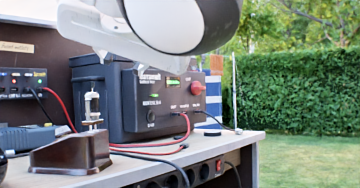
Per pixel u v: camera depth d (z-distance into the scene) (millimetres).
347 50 4840
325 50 5111
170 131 929
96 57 818
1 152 393
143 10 227
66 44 935
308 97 5230
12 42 799
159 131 892
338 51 4959
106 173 488
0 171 374
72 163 483
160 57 437
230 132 948
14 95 763
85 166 481
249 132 928
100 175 476
